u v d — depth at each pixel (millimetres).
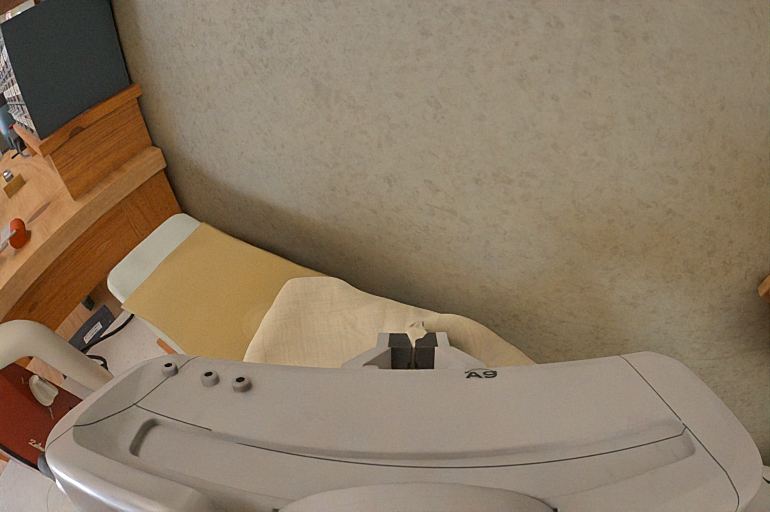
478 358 165
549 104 161
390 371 99
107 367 299
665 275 183
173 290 264
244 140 316
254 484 57
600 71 131
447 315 160
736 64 76
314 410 80
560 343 290
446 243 281
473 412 76
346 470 62
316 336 234
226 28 222
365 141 248
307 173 306
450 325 157
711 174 123
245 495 50
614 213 181
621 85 129
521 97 168
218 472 58
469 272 290
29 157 466
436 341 136
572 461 56
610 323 240
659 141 135
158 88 324
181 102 322
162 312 247
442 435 69
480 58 163
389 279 358
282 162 312
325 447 66
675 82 108
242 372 97
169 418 71
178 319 245
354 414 78
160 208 447
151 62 295
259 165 333
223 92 280
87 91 279
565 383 82
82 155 304
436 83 188
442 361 127
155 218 444
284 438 69
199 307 254
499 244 252
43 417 177
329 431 72
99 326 589
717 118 102
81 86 267
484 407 77
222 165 368
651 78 116
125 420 66
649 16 94
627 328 233
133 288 265
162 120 368
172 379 89
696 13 75
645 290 201
